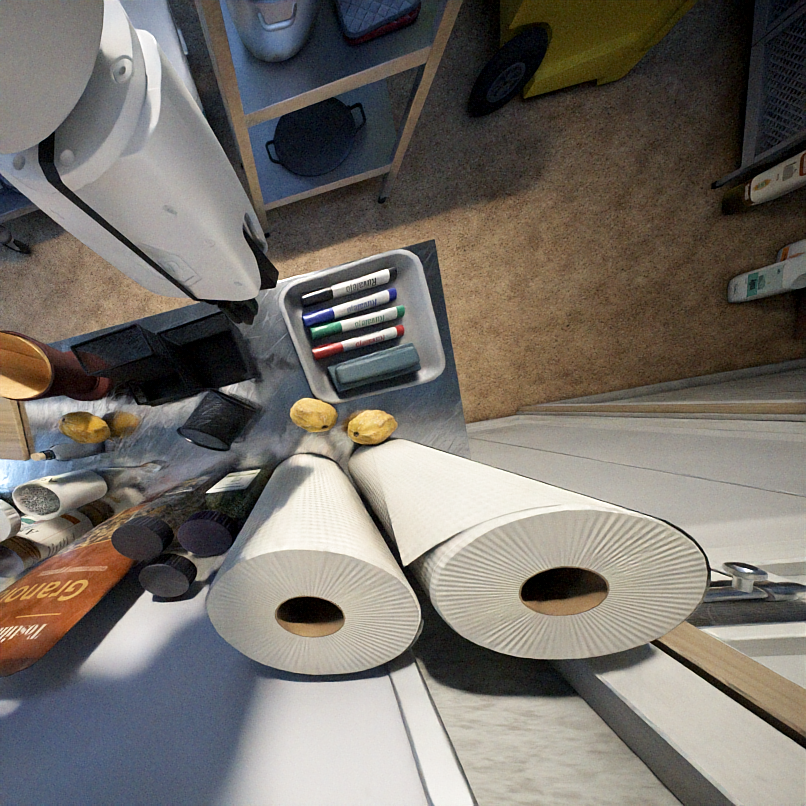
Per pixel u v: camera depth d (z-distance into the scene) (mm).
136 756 139
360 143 833
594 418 833
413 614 133
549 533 114
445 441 375
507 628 130
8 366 333
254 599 140
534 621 128
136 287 1172
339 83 603
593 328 1057
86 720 162
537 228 983
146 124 78
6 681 204
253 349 364
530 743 145
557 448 670
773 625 176
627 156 905
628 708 129
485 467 185
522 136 915
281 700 152
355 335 344
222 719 148
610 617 123
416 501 169
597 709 150
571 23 714
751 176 891
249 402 386
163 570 245
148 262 133
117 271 1160
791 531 271
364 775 115
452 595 128
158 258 136
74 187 87
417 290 312
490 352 1116
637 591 118
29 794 131
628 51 776
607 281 1009
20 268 1195
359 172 854
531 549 117
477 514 126
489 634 132
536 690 168
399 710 136
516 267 1023
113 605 275
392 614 134
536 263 1014
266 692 158
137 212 103
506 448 756
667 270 983
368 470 287
